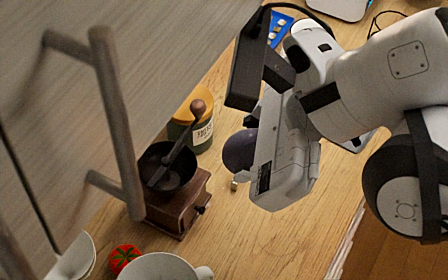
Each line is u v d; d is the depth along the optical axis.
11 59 0.295
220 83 1.292
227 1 0.512
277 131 0.696
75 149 0.385
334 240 1.064
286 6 0.613
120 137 0.341
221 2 0.501
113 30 0.369
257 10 0.638
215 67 1.321
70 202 0.406
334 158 1.172
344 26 1.402
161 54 0.441
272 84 0.635
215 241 1.062
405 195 0.515
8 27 0.284
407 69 0.553
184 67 0.487
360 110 0.604
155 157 1.043
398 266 1.989
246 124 0.785
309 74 0.634
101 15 0.351
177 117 1.087
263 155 0.696
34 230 0.379
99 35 0.285
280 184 0.646
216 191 1.126
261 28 0.604
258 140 0.719
